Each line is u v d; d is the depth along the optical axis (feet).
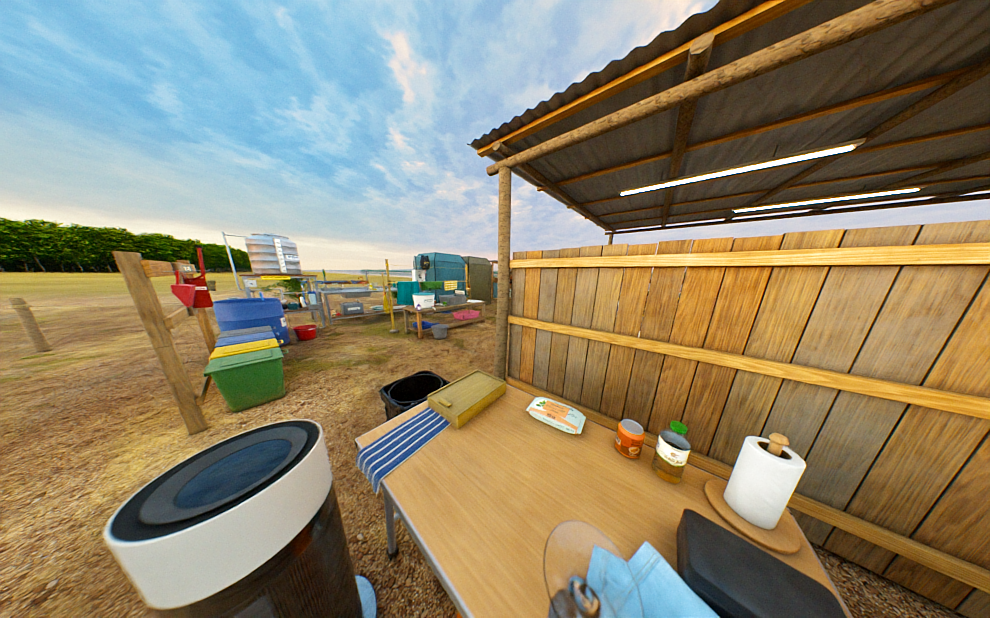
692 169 5.650
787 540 1.301
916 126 3.961
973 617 2.083
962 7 2.080
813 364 2.432
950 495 2.049
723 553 1.086
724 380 2.938
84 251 114.160
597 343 3.975
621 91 2.875
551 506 1.502
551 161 4.983
